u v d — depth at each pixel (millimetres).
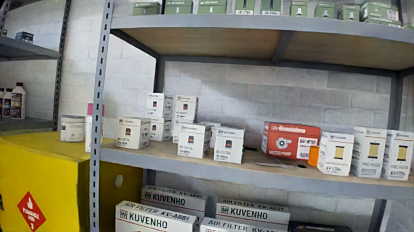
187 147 656
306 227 906
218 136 636
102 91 647
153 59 1099
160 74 1084
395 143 547
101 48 645
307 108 961
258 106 1002
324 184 533
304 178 543
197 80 1057
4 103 1095
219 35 726
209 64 1045
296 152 757
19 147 730
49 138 953
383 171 579
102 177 789
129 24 627
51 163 685
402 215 793
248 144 1016
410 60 692
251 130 1011
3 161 745
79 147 855
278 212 806
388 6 541
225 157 634
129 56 1124
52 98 1240
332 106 942
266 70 991
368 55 734
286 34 602
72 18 1196
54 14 1230
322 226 917
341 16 589
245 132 1020
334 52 763
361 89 912
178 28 692
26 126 1018
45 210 701
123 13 1127
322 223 957
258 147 967
